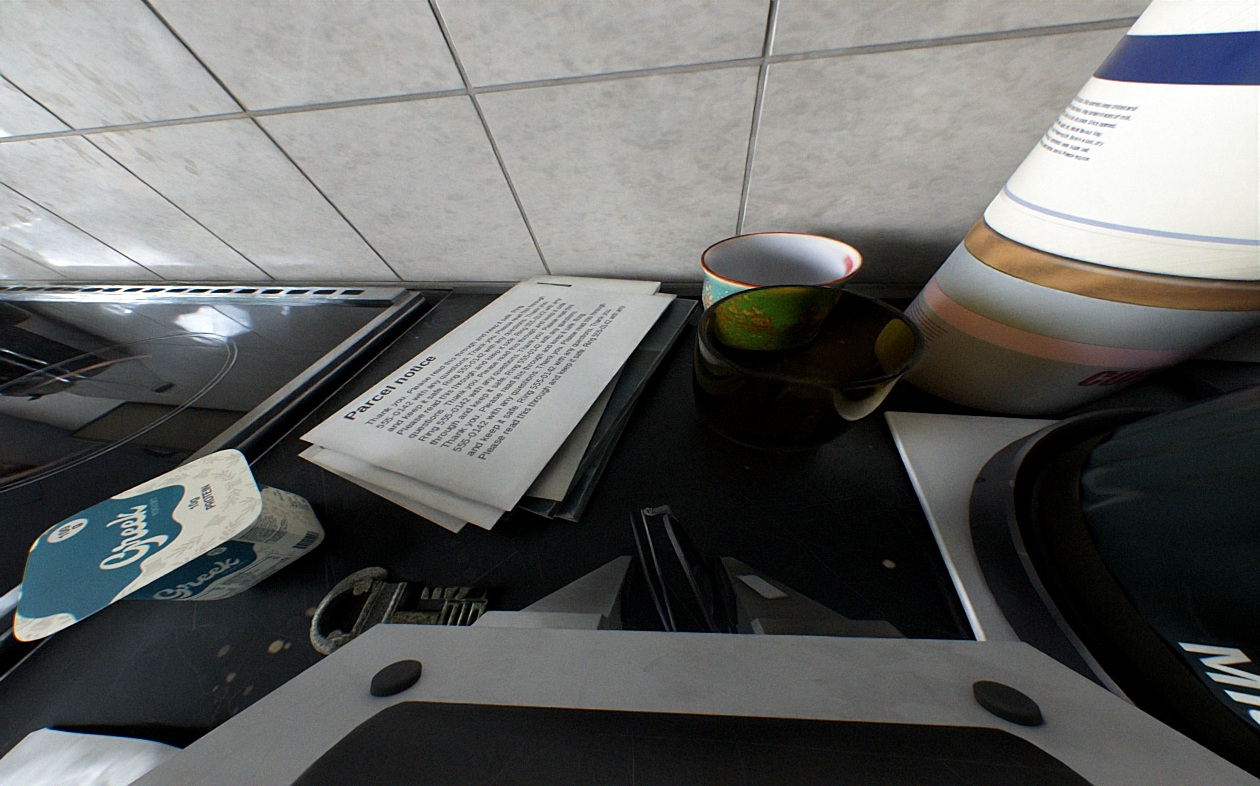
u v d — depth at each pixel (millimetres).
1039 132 174
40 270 414
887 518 148
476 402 185
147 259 366
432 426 175
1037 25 144
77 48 201
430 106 202
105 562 114
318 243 311
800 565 138
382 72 190
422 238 290
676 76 175
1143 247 107
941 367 180
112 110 230
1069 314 130
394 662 54
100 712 122
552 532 156
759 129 189
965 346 164
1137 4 136
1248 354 188
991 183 197
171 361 264
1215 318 114
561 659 55
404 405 188
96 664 133
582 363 202
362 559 154
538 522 160
